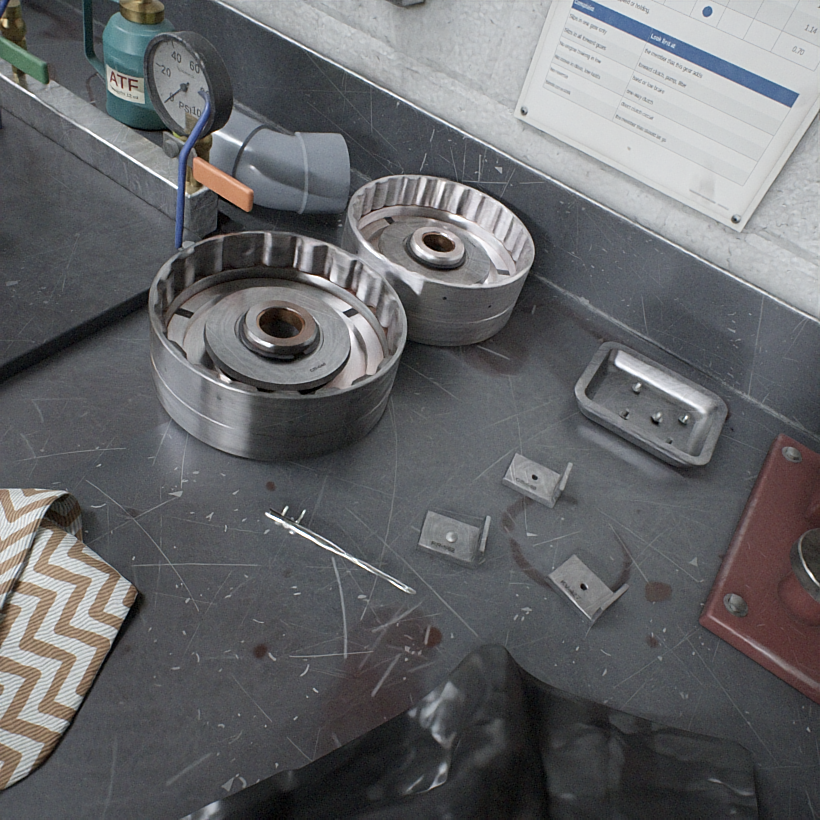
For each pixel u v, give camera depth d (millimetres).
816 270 603
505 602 478
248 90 835
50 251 587
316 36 759
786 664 475
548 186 687
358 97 756
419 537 490
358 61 745
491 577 488
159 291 507
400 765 392
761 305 633
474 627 460
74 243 600
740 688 473
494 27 648
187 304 562
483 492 537
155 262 606
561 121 651
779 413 674
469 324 623
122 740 373
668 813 402
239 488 492
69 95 690
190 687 398
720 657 485
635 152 629
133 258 603
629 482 577
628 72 599
